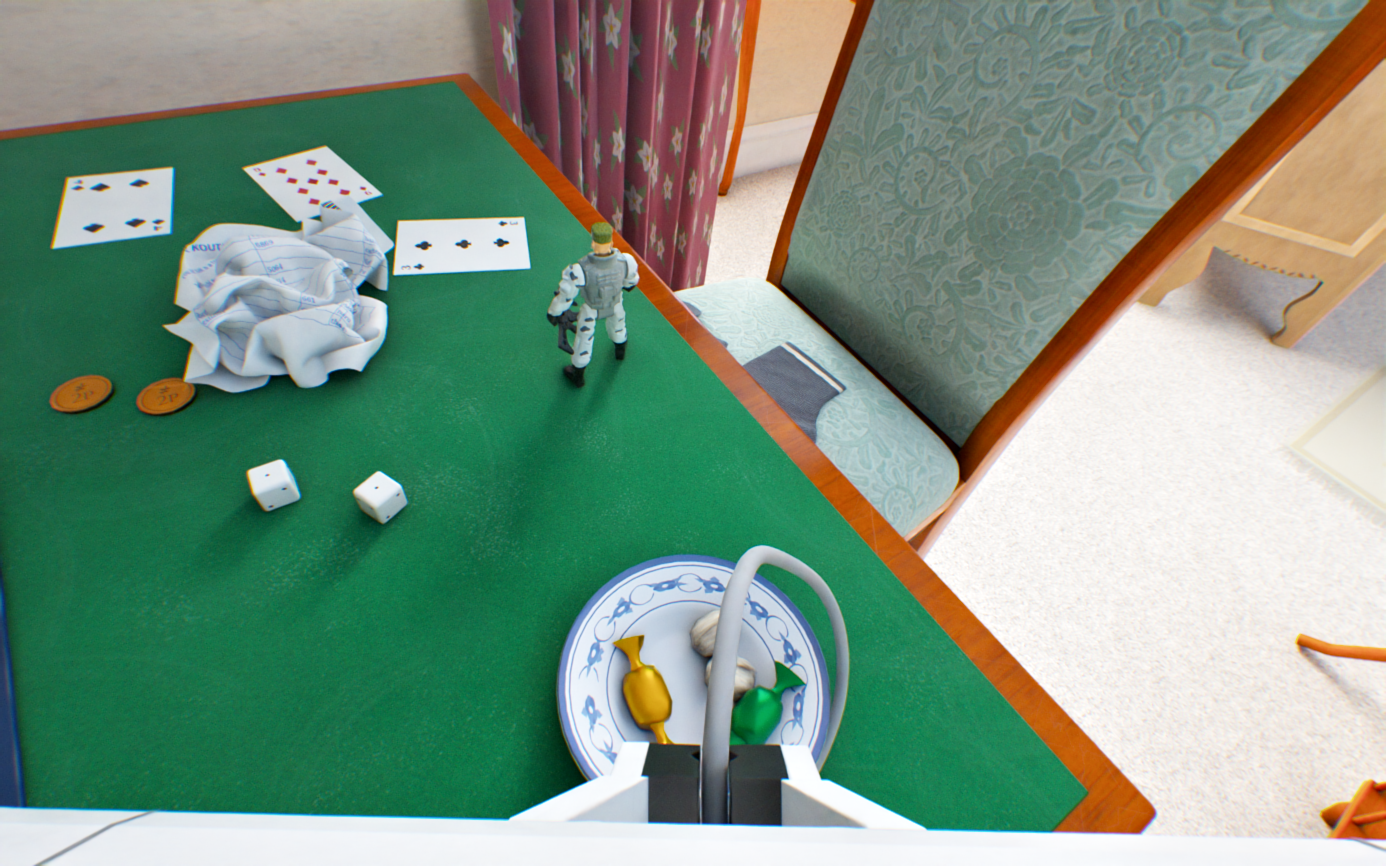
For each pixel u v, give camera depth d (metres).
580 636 0.262
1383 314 1.866
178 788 0.228
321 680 0.257
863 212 0.695
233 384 0.345
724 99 0.939
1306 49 0.424
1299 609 1.173
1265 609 1.165
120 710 0.242
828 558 0.318
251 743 0.240
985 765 0.263
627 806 0.098
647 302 0.432
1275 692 1.062
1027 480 1.304
